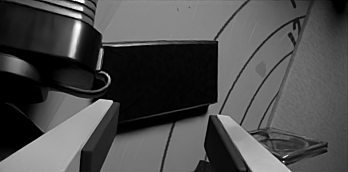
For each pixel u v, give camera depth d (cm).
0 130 10.2
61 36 8.5
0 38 7.9
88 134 5.4
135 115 15.4
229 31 20.3
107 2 14.6
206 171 17.4
